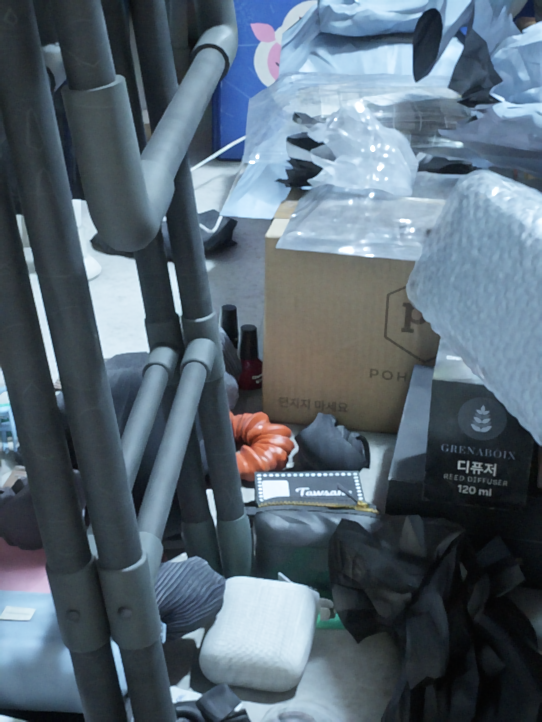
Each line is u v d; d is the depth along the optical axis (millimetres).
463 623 861
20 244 574
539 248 780
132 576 636
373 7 1476
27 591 922
